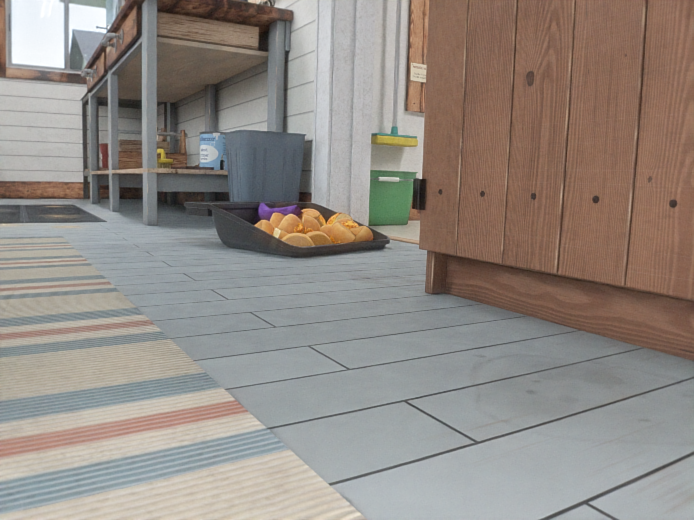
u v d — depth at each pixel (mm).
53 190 4462
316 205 1794
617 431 418
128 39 2250
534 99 709
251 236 1415
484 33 777
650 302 639
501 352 618
